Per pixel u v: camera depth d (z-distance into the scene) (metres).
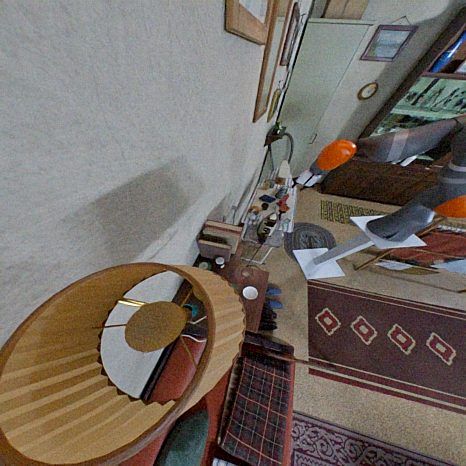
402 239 0.955
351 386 1.098
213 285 0.136
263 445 0.646
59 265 0.158
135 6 0.141
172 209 0.329
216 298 0.111
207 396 0.766
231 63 0.343
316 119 1.679
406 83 1.579
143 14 0.149
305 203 2.535
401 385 1.111
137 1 0.141
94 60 0.128
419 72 1.452
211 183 0.499
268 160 2.244
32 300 0.147
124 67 0.150
